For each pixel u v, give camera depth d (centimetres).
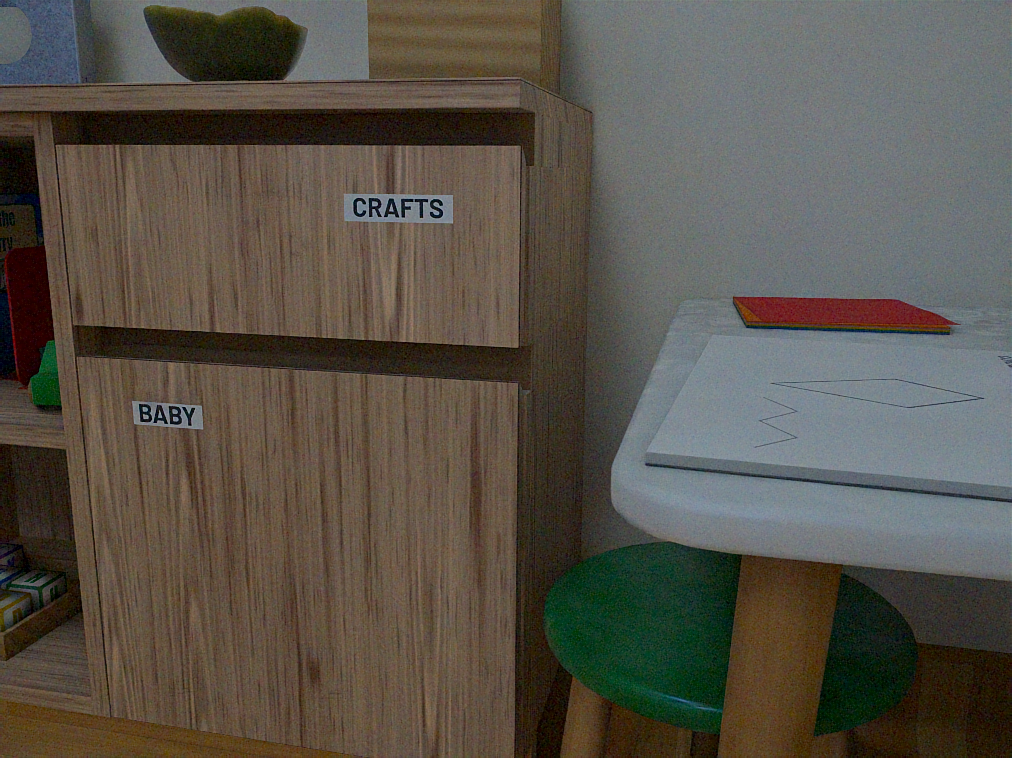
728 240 92.3
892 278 89.5
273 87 65.3
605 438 99.7
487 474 69.1
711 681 58.2
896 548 31.5
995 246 86.8
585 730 63.6
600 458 100.4
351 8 96.1
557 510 86.0
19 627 90.2
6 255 89.3
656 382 52.1
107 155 70.8
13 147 106.8
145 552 77.9
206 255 70.7
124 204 71.4
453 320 67.2
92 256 73.0
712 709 55.7
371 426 70.5
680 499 33.6
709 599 69.5
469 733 74.4
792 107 88.3
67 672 86.9
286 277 69.5
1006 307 87.8
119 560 78.8
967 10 83.3
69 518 117.2
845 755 58.3
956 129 85.5
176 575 77.7
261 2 98.2
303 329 70.1
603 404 99.0
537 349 72.1
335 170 66.8
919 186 87.3
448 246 66.1
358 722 76.6
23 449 116.6
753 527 32.5
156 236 71.3
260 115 71.0
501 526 69.8
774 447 37.6
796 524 32.1
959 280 88.2
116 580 79.3
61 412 83.2
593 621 65.9
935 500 33.3
